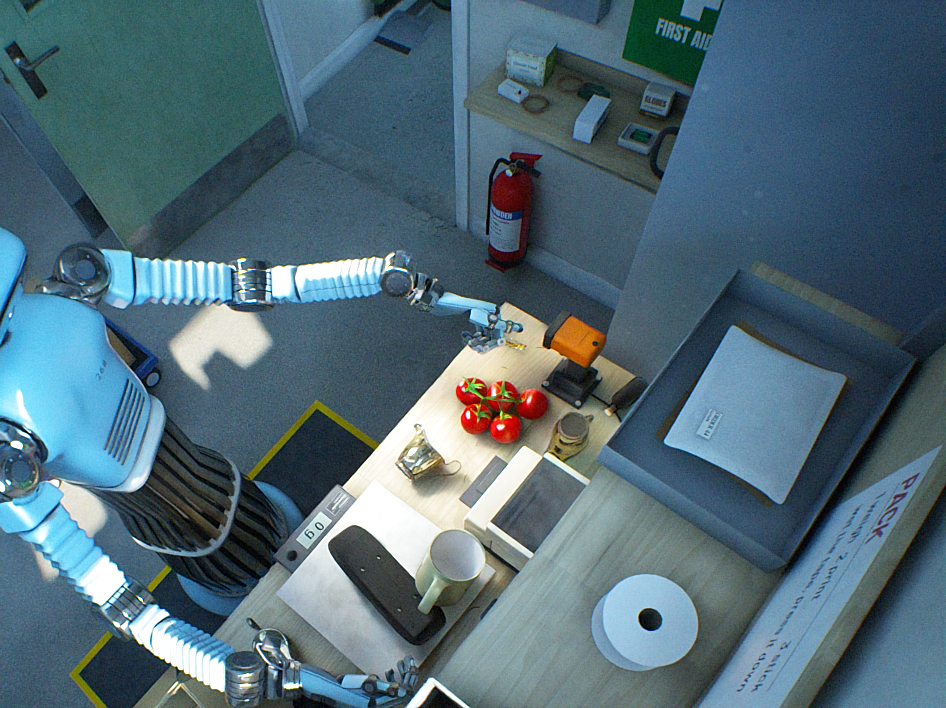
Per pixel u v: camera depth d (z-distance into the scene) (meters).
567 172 1.976
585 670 0.701
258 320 2.619
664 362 1.232
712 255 0.950
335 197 2.784
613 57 1.557
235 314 2.654
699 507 0.692
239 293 1.155
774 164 0.769
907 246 0.728
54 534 0.990
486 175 2.248
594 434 1.241
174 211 2.700
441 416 1.318
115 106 2.205
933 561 0.474
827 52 0.631
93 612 1.068
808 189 0.762
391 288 1.132
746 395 0.717
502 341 1.188
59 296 0.984
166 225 2.721
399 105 2.922
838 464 0.714
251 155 2.782
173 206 2.679
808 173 0.747
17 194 3.236
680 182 0.888
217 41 2.301
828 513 0.682
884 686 0.422
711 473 0.747
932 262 0.720
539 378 1.306
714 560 0.714
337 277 1.142
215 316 2.671
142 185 2.505
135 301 1.105
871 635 0.488
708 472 0.749
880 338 0.765
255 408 2.470
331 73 3.067
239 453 2.413
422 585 1.093
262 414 2.454
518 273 2.462
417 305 1.164
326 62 3.003
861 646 0.491
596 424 1.247
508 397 1.244
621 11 1.448
